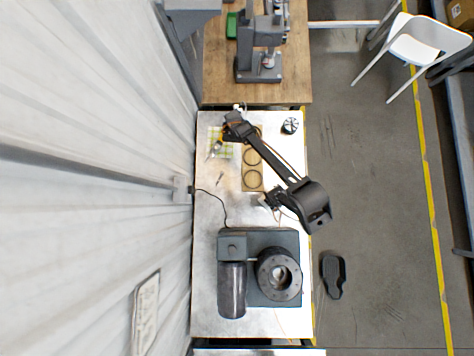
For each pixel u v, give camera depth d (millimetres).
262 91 1160
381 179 1984
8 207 244
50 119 299
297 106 1246
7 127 244
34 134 276
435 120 2067
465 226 1915
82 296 359
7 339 244
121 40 475
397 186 1974
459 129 1845
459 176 1983
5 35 242
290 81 1168
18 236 255
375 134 2050
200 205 1070
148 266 576
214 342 1608
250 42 923
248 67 1093
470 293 1830
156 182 578
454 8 1941
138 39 554
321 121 2074
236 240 792
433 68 2150
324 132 2057
